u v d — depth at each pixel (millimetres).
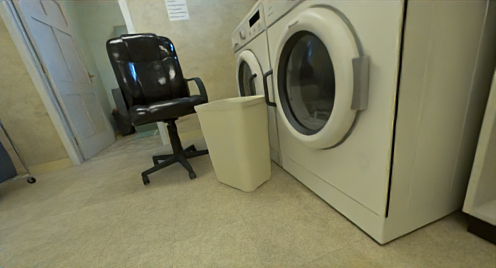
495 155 539
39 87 1931
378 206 596
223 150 1068
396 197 581
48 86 2007
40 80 1923
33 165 2097
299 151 984
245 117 935
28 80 1904
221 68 2391
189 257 727
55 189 1604
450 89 525
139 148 2476
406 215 620
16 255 898
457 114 562
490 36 516
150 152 2209
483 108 589
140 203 1163
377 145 548
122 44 1479
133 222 993
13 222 1196
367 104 539
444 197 656
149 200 1179
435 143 566
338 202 785
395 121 498
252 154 1018
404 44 443
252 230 805
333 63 568
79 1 3240
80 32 3230
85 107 2543
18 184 1890
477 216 569
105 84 3643
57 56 2238
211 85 2409
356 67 516
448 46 482
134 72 1525
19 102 1928
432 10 441
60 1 2543
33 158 2080
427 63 477
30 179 1825
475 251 577
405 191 586
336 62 551
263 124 1043
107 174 1744
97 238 919
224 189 1157
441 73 500
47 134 2061
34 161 2090
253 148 1016
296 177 1095
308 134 798
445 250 594
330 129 646
